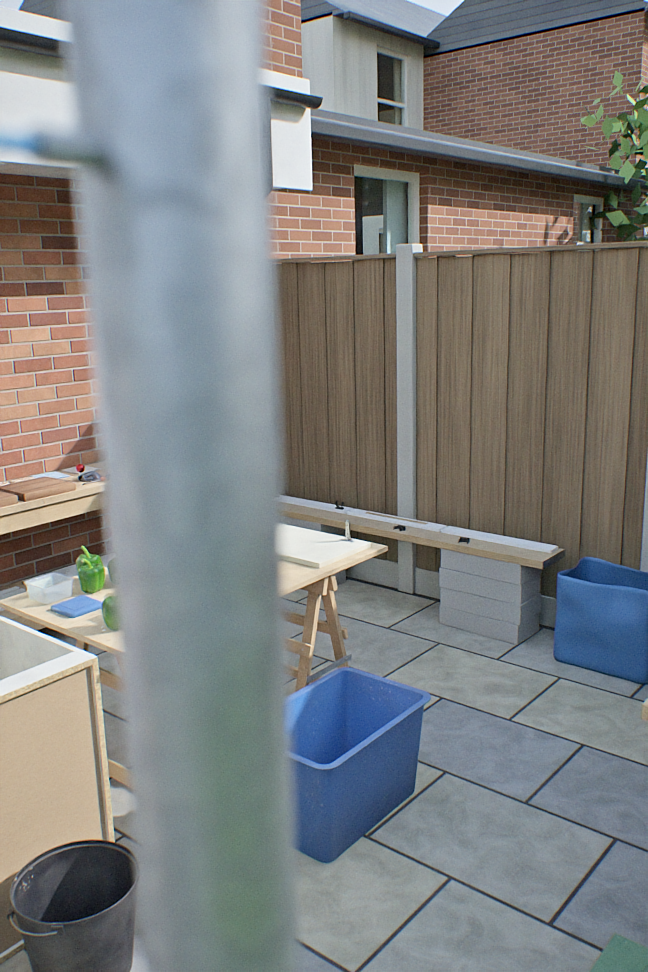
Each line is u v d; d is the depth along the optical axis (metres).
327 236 5.975
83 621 2.582
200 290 0.178
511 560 3.988
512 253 4.019
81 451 4.660
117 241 0.177
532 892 2.436
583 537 4.071
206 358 0.181
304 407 5.036
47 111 3.660
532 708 3.468
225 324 0.182
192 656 0.196
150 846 0.214
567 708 3.461
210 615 0.194
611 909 2.363
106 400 0.190
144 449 0.186
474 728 3.326
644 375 3.739
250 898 0.214
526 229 8.143
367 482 4.844
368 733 3.033
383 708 2.976
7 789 2.187
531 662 3.879
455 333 4.284
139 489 0.189
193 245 0.176
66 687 2.285
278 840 0.218
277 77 4.660
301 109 4.834
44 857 2.237
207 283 0.178
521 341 4.077
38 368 4.392
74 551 4.706
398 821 2.769
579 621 3.753
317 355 4.882
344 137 5.495
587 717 3.386
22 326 4.293
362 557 3.118
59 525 4.615
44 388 4.434
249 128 0.179
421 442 4.543
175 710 0.200
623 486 3.886
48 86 3.648
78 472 4.480
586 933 2.279
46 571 4.590
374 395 4.680
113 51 0.168
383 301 4.525
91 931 2.021
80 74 0.174
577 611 3.751
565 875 2.501
